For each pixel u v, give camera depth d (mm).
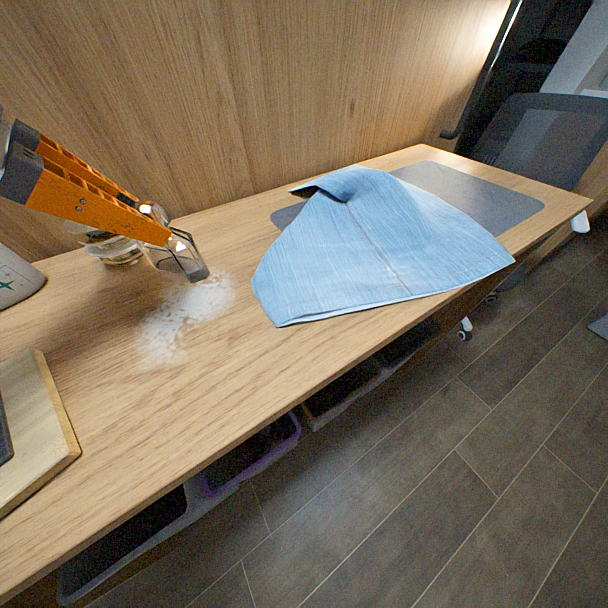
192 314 241
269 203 388
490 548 742
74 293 267
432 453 909
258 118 348
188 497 466
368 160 495
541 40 1351
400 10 352
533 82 1635
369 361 640
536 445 916
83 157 277
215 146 342
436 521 786
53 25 210
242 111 331
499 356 1159
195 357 210
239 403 184
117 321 239
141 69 255
